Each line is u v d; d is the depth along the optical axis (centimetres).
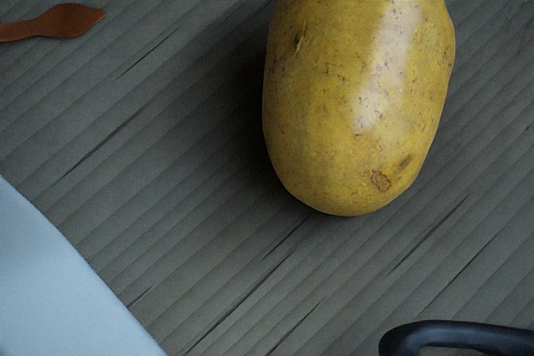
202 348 52.9
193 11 60.3
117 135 57.3
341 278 54.3
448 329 48.1
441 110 53.2
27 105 57.9
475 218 55.7
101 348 38.1
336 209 52.5
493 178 56.5
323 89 50.9
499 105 58.2
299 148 51.2
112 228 55.2
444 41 53.0
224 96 58.2
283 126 51.7
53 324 37.8
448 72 54.0
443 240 55.2
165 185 56.2
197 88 58.4
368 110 50.6
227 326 53.3
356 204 52.1
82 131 57.3
